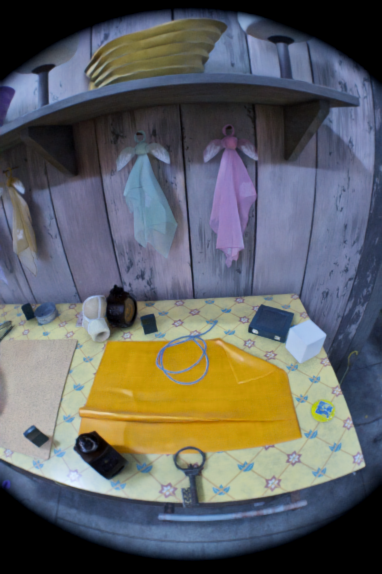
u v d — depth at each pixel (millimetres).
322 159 549
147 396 495
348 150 522
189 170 590
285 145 528
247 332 641
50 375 532
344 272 742
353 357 999
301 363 534
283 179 592
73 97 280
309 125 375
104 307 632
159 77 273
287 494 498
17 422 401
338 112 462
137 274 758
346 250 697
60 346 620
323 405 421
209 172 592
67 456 358
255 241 699
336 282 765
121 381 530
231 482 322
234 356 568
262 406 449
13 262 732
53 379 522
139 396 495
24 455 337
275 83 271
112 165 577
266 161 568
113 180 600
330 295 795
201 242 700
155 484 325
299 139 439
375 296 797
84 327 650
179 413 449
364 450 816
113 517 680
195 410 457
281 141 534
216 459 366
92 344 633
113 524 645
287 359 551
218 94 375
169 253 719
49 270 752
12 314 756
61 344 627
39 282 779
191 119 514
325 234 672
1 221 644
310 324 551
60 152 471
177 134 536
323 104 306
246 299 760
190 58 295
